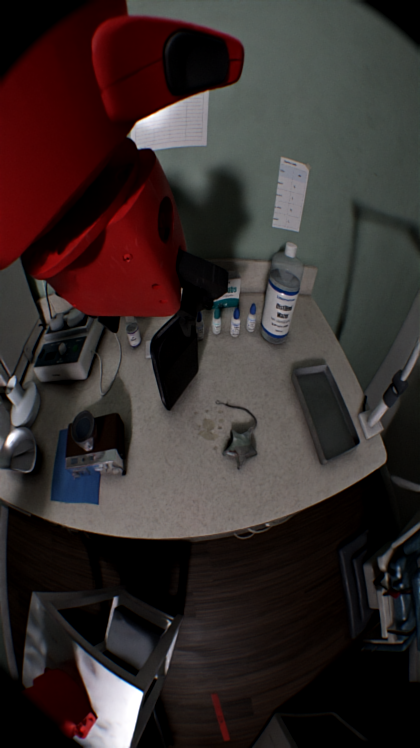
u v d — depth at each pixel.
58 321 0.427
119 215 0.059
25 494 0.247
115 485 0.322
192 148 0.377
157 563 0.883
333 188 0.470
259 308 0.644
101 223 0.055
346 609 0.678
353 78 0.170
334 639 0.567
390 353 1.129
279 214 0.536
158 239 0.083
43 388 0.412
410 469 0.882
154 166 0.062
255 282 0.670
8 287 0.304
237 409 0.437
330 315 0.847
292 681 0.435
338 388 0.454
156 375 0.350
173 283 0.116
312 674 0.439
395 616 0.311
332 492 0.339
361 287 0.754
